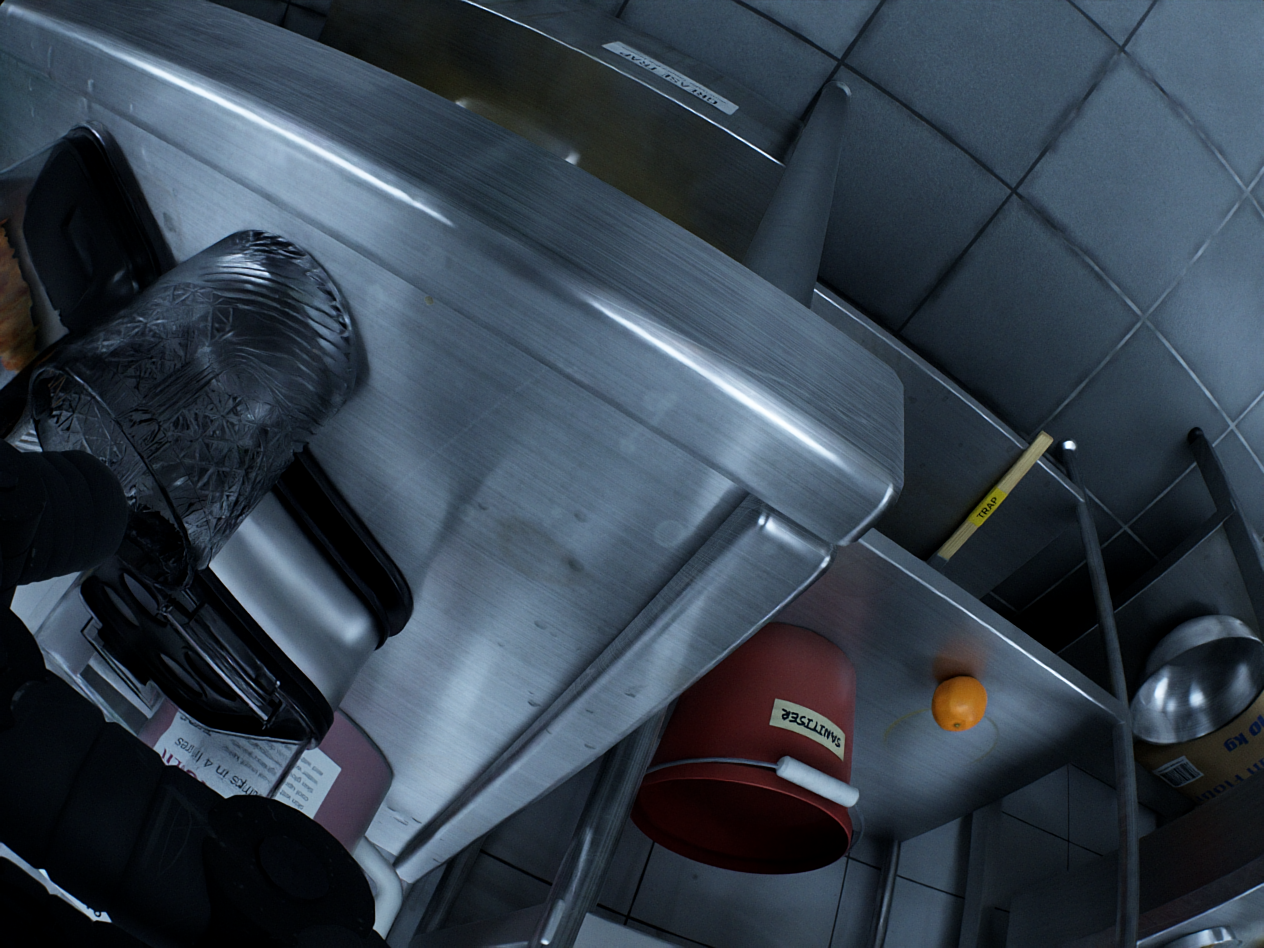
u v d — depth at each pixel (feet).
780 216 1.194
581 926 0.998
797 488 0.601
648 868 2.549
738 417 0.576
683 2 2.740
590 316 0.561
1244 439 2.991
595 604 0.887
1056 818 3.703
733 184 2.099
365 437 0.831
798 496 0.605
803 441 0.576
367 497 0.899
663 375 0.573
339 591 0.896
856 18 2.563
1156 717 3.158
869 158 2.964
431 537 0.906
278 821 0.175
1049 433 3.481
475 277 0.566
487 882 2.245
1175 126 2.257
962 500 3.312
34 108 0.648
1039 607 4.206
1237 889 1.418
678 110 1.997
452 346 0.709
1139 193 2.544
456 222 0.545
